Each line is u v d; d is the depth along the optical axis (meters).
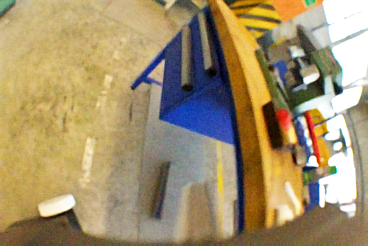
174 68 0.603
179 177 0.862
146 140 0.882
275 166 0.246
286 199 0.265
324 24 3.483
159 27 1.638
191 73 0.482
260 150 0.216
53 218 0.407
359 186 6.502
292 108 0.522
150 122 0.940
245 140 0.242
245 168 0.227
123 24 1.256
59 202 0.462
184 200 0.067
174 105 0.519
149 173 0.827
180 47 0.622
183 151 1.052
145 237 0.673
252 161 0.221
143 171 0.806
